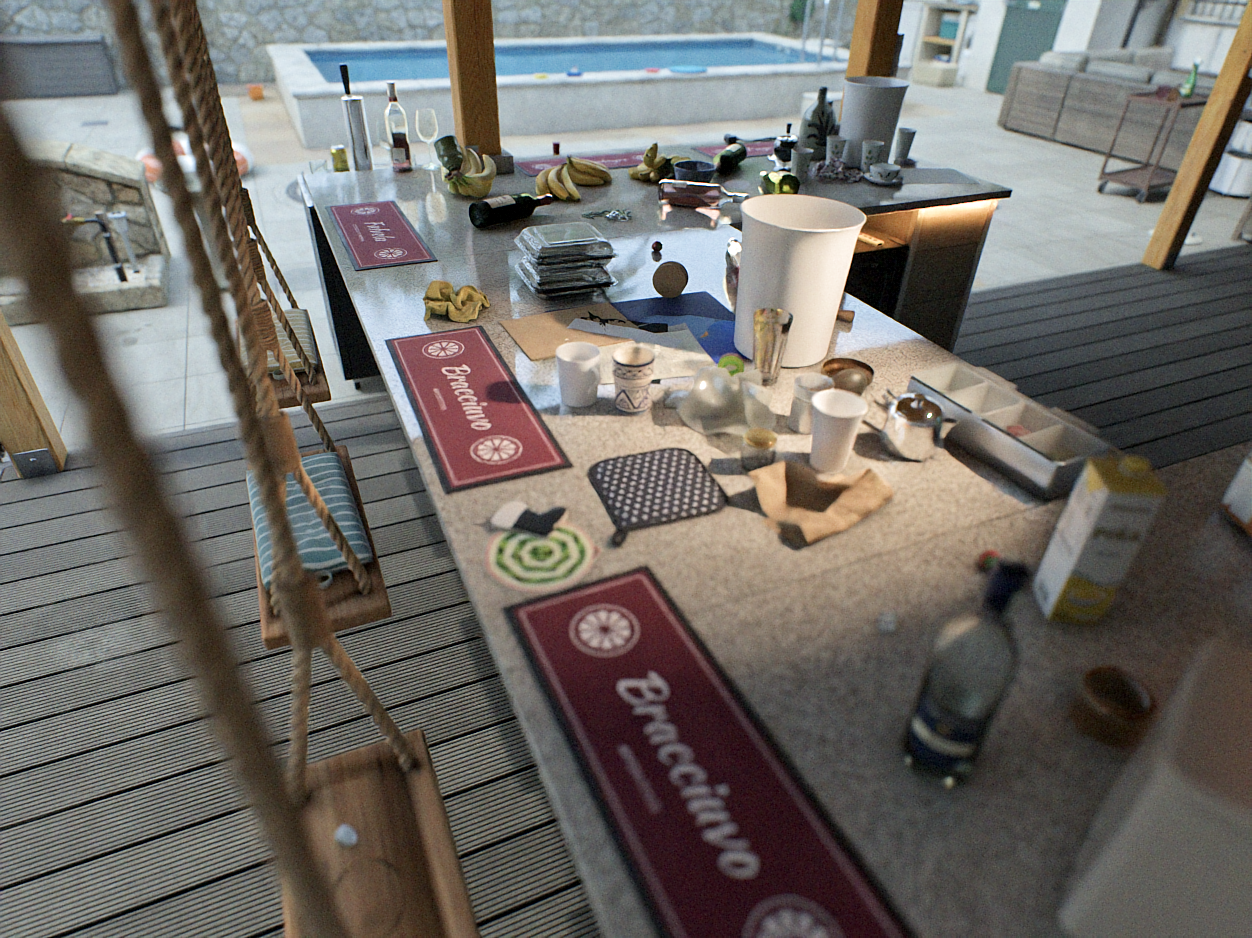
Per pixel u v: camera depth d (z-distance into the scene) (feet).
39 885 5.421
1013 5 32.586
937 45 40.276
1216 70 29.837
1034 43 32.122
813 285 5.032
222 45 31.496
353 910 3.363
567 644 3.266
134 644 7.239
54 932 5.177
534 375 5.258
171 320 13.106
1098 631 3.413
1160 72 23.041
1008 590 2.320
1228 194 20.933
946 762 2.690
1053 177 22.352
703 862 2.512
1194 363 12.588
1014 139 26.527
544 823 5.886
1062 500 4.209
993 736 2.951
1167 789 1.946
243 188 7.608
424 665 7.107
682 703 3.029
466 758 6.321
